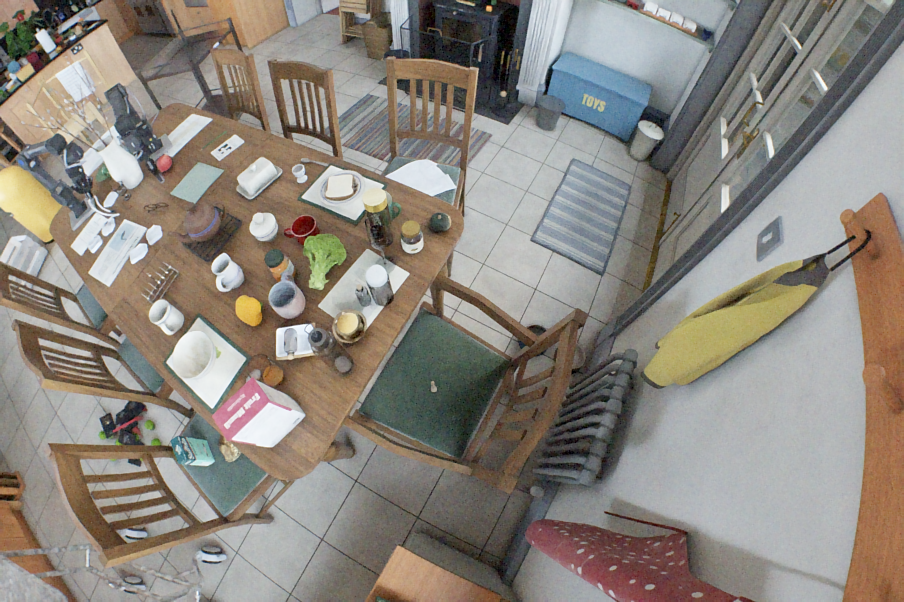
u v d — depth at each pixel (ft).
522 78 8.462
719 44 5.128
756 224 2.441
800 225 1.820
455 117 8.616
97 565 3.445
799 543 0.923
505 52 9.213
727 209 2.984
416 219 3.957
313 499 4.668
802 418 1.266
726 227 2.876
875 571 0.531
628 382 3.389
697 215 5.621
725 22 5.315
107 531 1.820
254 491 3.441
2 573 1.257
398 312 3.447
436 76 4.620
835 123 1.597
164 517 2.540
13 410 4.240
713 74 5.669
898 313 0.858
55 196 3.180
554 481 4.503
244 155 4.336
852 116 1.418
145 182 4.079
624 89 7.688
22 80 5.687
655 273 6.698
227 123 4.675
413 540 3.959
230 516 3.264
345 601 4.020
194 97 9.012
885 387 0.706
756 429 1.568
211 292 3.386
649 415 3.009
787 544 0.977
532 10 6.764
